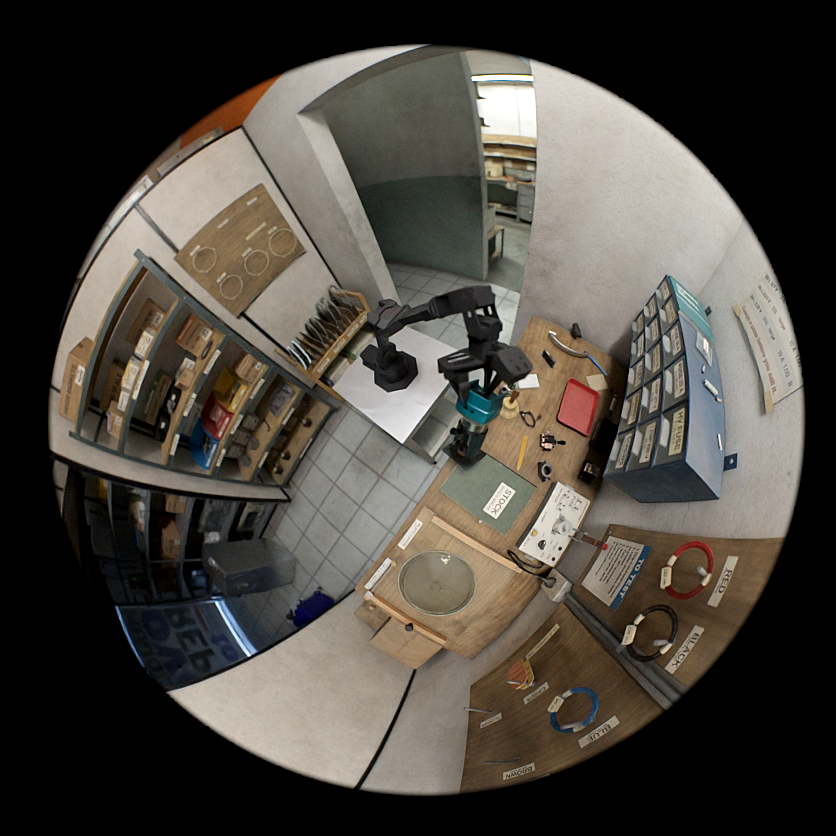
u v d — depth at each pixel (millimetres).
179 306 431
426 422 1738
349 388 963
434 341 958
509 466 678
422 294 2241
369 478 1676
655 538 216
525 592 523
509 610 509
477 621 514
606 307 572
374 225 2026
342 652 578
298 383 1388
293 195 682
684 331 197
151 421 604
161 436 586
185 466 851
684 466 154
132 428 471
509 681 184
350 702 285
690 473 148
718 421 134
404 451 1695
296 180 552
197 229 375
